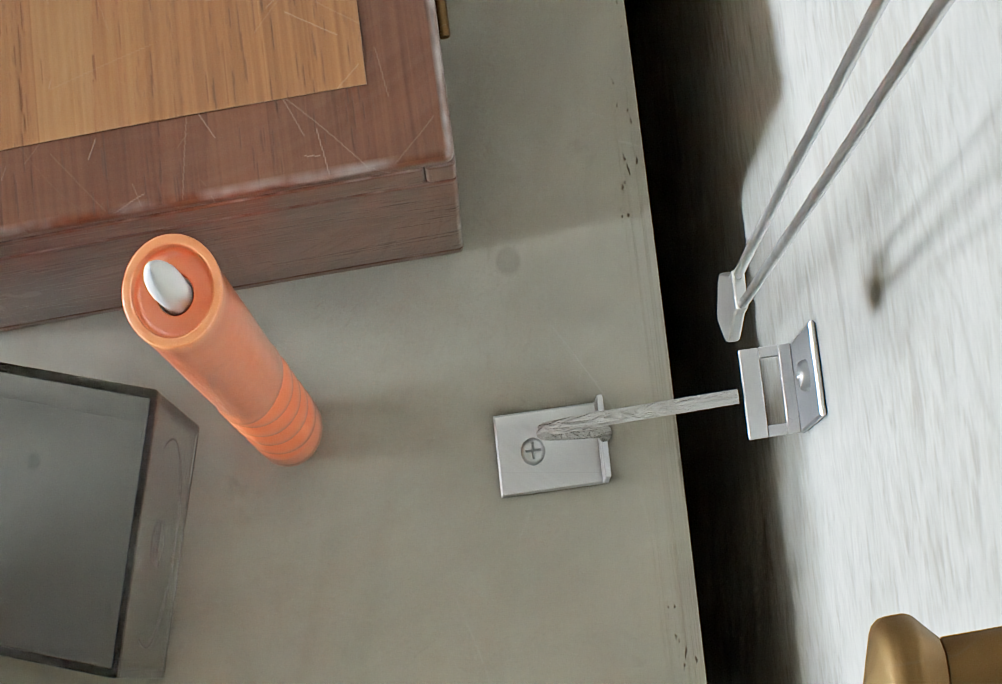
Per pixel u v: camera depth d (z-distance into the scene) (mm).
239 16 516
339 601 607
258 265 593
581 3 637
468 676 604
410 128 511
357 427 616
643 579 609
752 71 577
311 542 610
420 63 514
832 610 536
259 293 622
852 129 275
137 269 389
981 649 172
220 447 615
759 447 648
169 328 390
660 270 914
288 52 514
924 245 384
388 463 614
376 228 573
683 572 609
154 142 511
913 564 425
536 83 633
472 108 632
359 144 511
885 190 415
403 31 515
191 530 611
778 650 650
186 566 609
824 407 513
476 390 618
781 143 541
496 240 625
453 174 528
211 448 615
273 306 622
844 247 467
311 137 511
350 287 623
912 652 170
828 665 551
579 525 611
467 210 627
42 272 553
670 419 616
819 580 553
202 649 605
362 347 620
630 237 625
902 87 388
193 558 609
